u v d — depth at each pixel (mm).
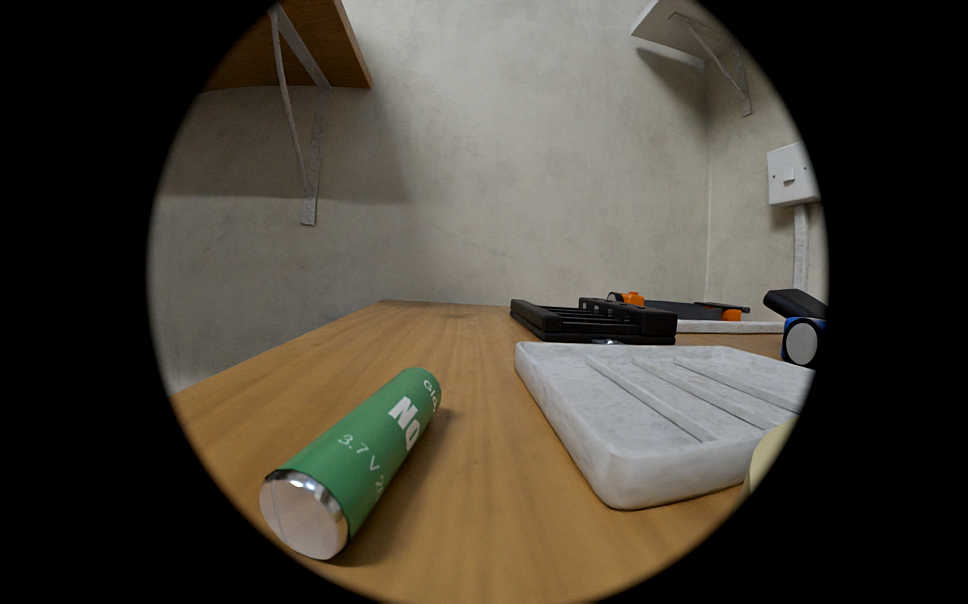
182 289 447
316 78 441
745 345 268
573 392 124
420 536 54
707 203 561
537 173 518
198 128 444
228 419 84
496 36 506
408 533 55
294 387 118
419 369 102
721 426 93
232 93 451
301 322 475
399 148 490
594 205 532
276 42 308
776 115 398
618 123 536
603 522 60
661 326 257
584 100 527
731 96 496
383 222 489
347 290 483
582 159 528
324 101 468
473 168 505
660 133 547
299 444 80
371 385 130
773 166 389
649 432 91
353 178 482
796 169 346
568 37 523
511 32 510
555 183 522
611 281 537
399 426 70
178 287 445
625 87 537
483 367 168
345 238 482
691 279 558
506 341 237
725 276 518
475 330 272
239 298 461
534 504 66
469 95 502
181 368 446
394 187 490
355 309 485
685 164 554
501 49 508
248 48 350
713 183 553
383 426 66
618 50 535
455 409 114
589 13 528
